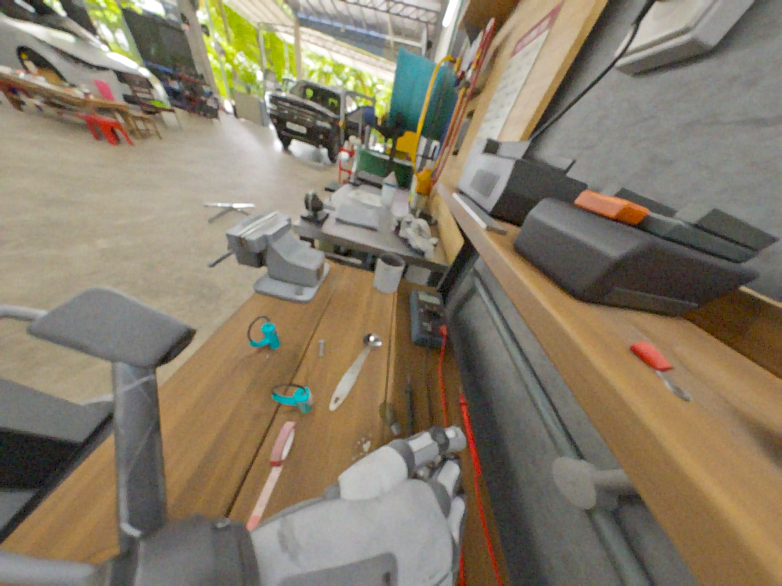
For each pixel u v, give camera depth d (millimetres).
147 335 57
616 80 264
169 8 5225
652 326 111
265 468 214
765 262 135
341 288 476
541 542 230
